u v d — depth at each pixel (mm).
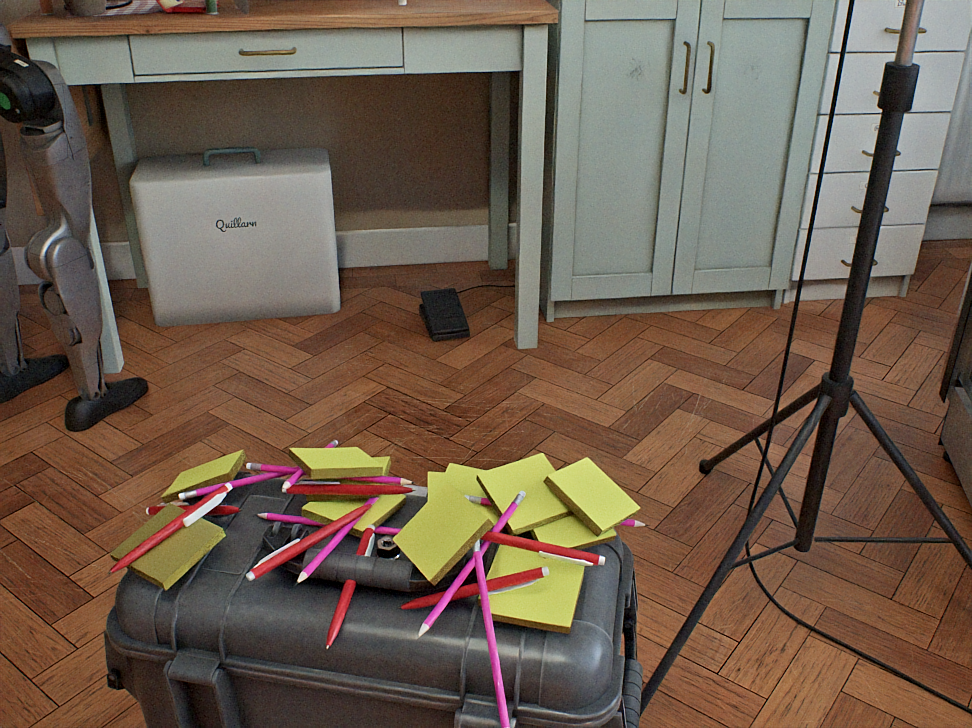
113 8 1829
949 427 1759
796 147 2140
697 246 2239
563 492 910
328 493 947
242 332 2253
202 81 2316
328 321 2305
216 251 2210
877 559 1544
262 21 1744
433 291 2294
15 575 1504
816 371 2094
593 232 2187
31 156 1655
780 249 2262
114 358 2059
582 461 968
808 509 1343
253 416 1926
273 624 847
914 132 2196
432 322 2217
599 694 819
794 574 1513
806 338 2232
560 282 2229
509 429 1890
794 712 1271
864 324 2298
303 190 2178
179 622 861
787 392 2014
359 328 2272
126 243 2474
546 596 837
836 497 1692
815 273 2346
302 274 2277
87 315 1804
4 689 1299
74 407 1859
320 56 1815
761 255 2273
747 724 1254
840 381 1237
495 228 2521
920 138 2205
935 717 1261
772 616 1431
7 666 1336
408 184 2512
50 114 1659
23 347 2184
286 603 859
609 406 1963
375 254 2579
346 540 937
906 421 1913
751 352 2171
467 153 2492
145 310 2357
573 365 2115
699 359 2141
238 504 982
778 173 2174
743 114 2094
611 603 880
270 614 851
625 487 1721
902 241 2334
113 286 2484
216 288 2254
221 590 873
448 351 2175
